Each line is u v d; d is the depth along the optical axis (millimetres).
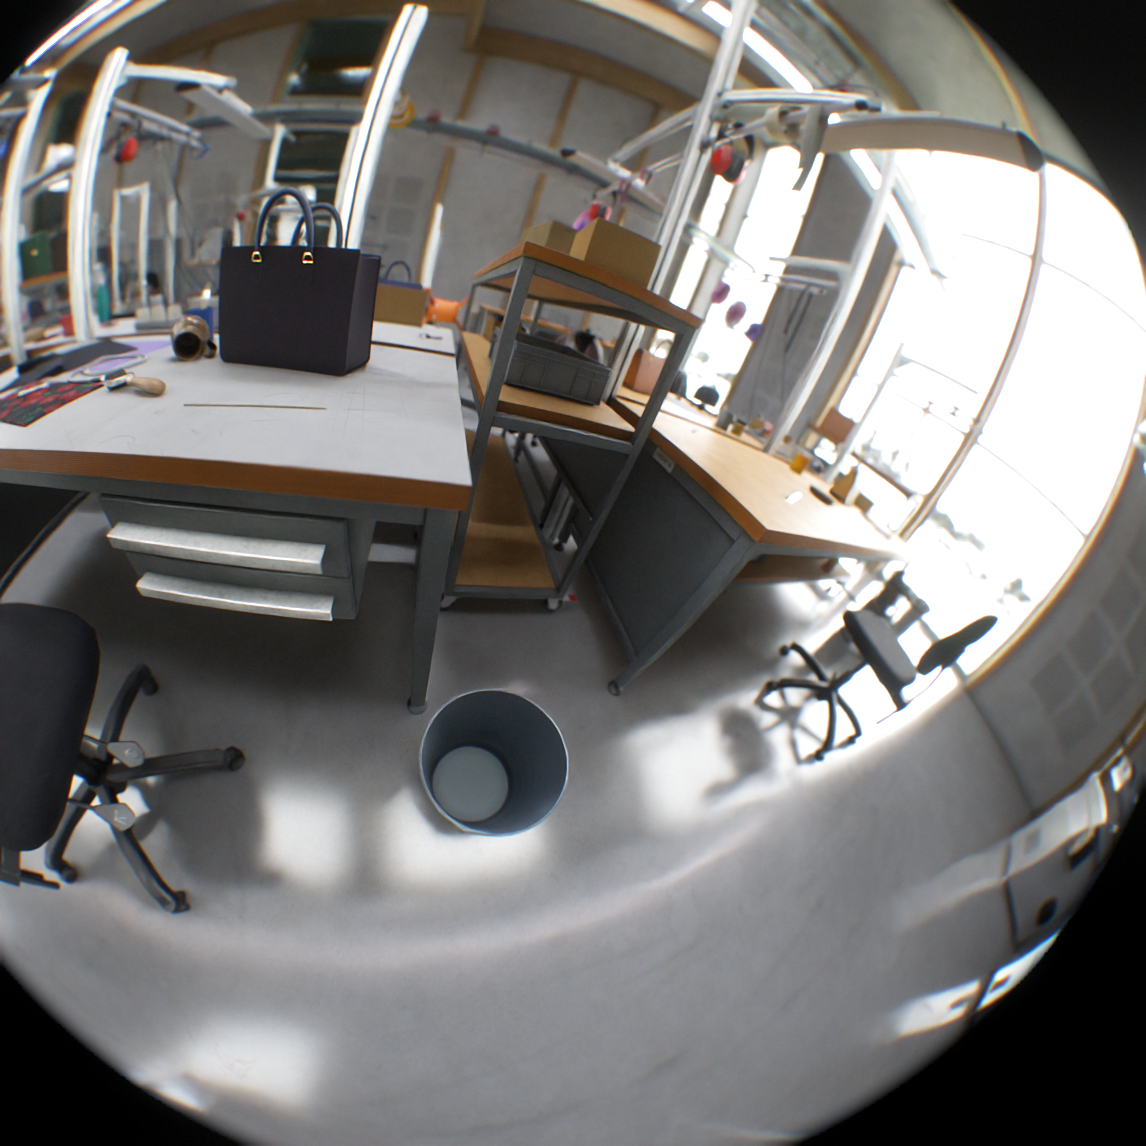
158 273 2798
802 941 325
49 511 519
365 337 627
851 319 3093
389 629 1000
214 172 2561
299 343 531
